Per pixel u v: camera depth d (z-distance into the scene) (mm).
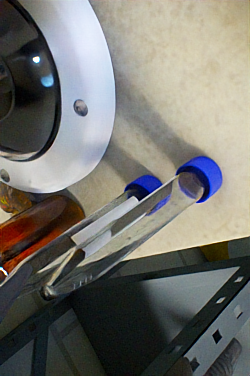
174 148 288
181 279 820
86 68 280
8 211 387
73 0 275
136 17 269
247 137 258
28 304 989
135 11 268
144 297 890
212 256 1281
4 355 918
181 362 185
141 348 952
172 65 267
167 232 316
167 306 864
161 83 276
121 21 275
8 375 931
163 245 323
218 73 254
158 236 322
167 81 273
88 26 278
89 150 306
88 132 298
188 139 280
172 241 317
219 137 268
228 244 1231
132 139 303
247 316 659
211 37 248
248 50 240
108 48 288
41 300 1011
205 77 259
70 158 314
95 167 331
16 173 352
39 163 333
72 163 315
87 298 990
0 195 386
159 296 866
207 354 594
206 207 291
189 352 575
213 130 268
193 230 303
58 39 282
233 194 277
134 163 310
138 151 304
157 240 324
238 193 274
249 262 731
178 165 291
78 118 297
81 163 313
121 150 312
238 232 284
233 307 644
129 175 316
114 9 275
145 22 267
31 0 282
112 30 281
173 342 606
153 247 329
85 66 280
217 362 747
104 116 296
